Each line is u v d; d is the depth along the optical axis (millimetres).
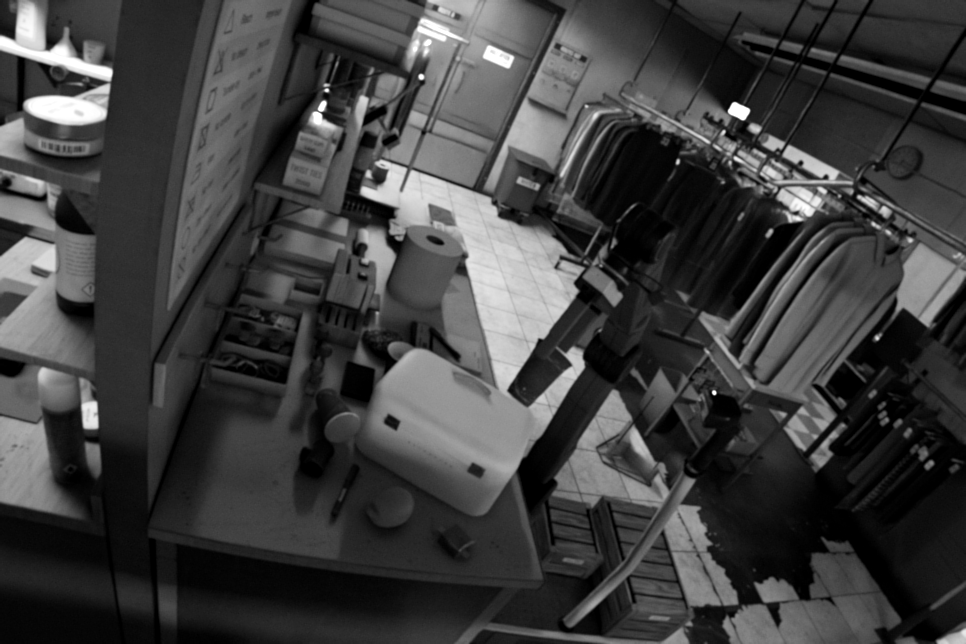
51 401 662
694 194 3860
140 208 487
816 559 2942
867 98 3859
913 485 2766
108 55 1421
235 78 603
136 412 630
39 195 1234
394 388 1042
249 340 1173
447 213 2394
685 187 3807
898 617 2752
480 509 1070
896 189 3764
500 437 1056
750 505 3158
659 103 5795
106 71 1342
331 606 968
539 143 5868
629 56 5436
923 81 2391
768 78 5454
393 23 975
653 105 5797
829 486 3750
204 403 1003
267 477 936
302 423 1084
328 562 856
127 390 609
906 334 3460
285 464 979
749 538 2866
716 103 5884
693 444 3479
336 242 1730
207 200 678
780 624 2355
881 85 2733
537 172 5397
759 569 2672
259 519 857
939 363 3174
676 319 5434
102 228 489
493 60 5332
